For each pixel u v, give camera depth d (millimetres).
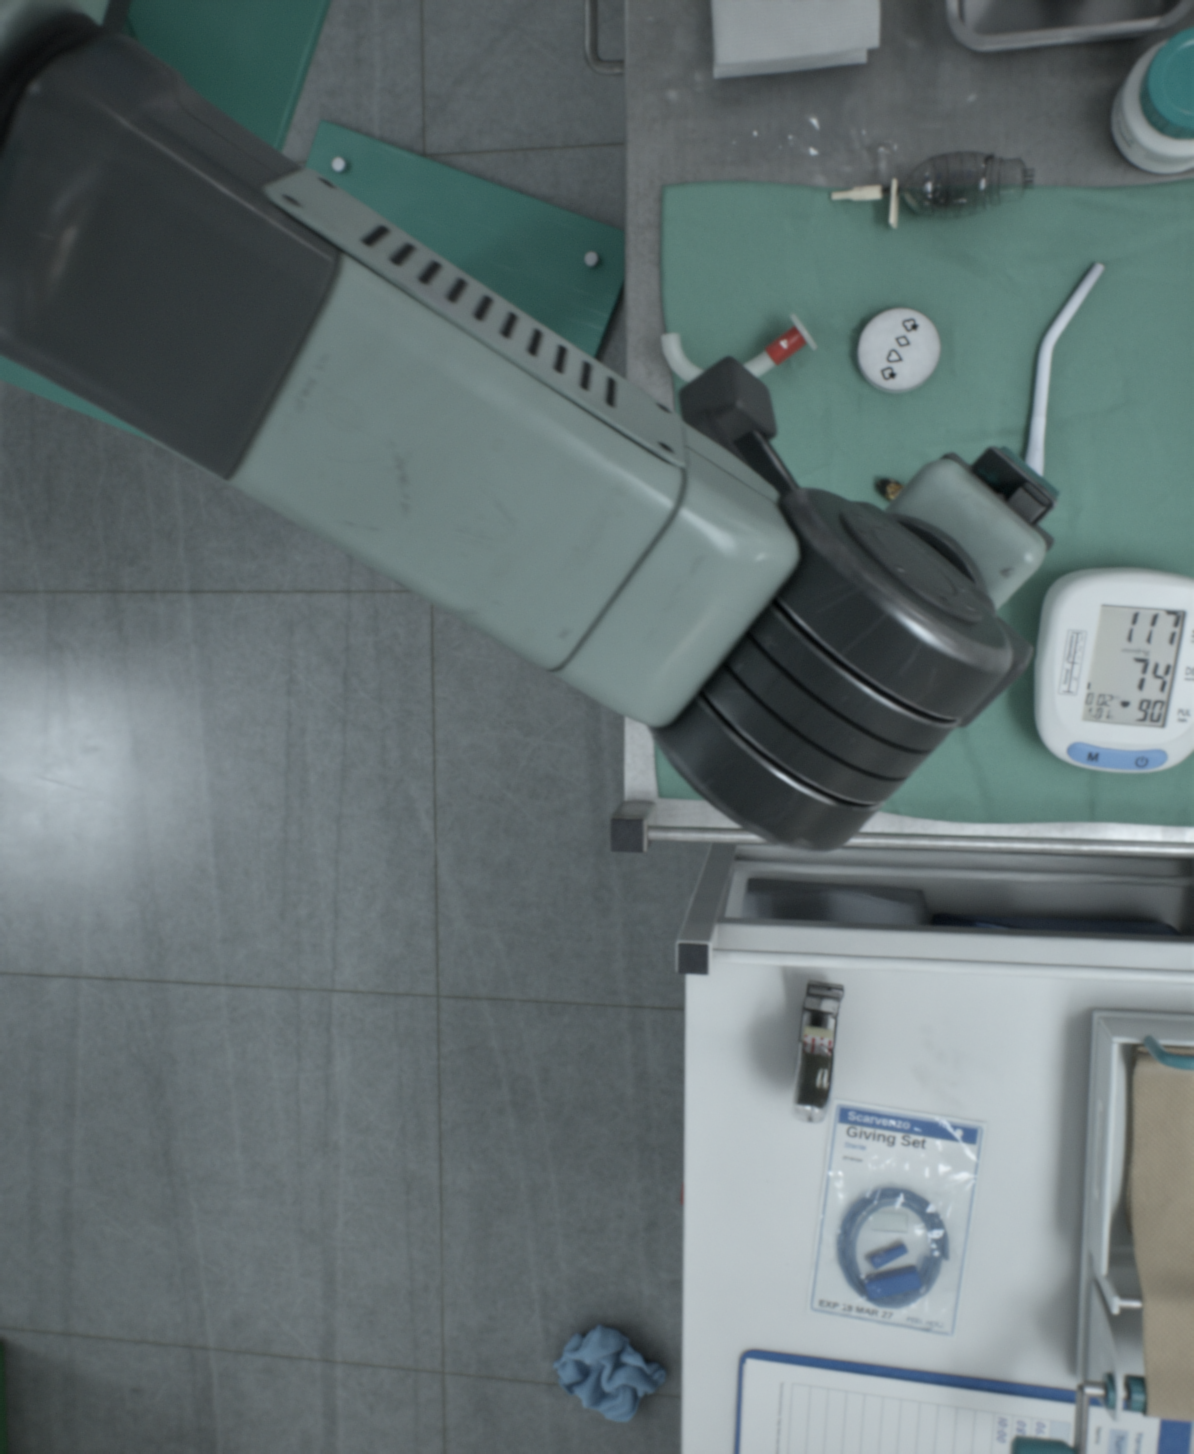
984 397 786
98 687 1889
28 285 253
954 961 843
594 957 1809
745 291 803
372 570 1799
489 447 271
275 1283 1953
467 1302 1903
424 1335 1921
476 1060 1857
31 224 246
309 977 1886
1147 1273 836
